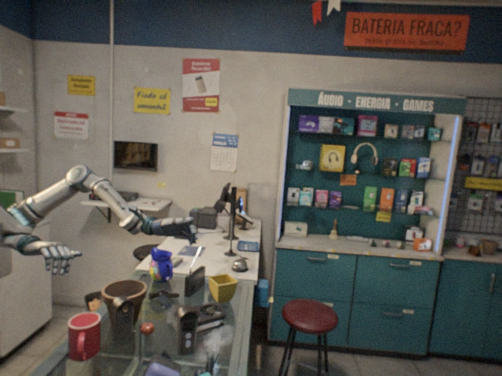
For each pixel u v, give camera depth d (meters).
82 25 2.498
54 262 0.880
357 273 2.264
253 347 2.415
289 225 2.459
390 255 2.220
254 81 2.477
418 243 2.293
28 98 2.527
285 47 2.429
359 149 2.487
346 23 2.378
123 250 2.731
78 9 2.484
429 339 2.374
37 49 2.545
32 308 2.244
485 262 2.259
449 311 2.323
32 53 2.537
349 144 2.486
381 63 2.403
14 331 2.095
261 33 2.426
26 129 2.528
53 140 2.637
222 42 2.452
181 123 2.555
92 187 1.160
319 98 2.130
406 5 2.340
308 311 1.735
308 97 2.133
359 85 2.434
